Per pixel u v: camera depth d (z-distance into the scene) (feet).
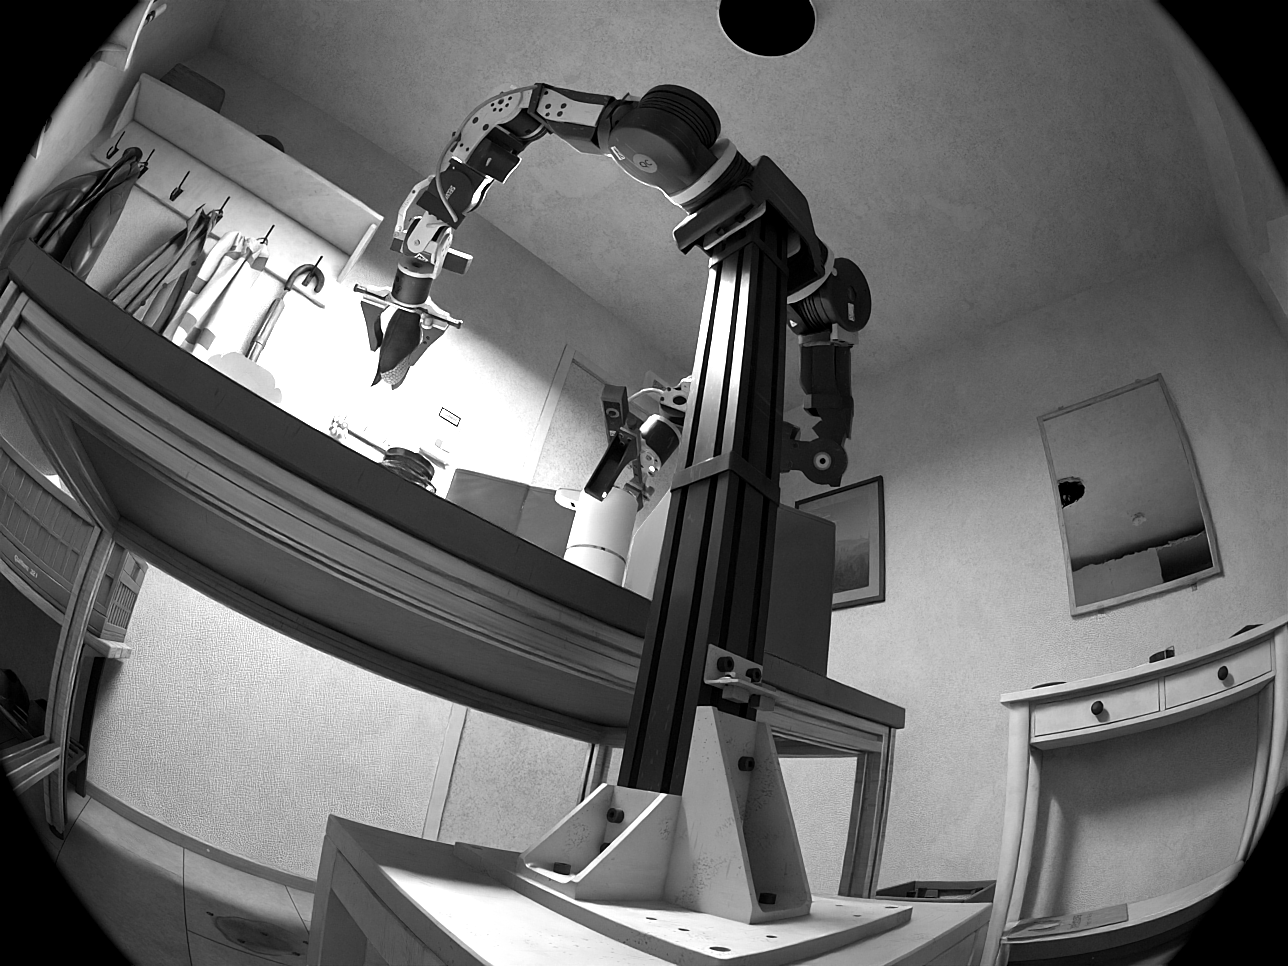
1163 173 3.776
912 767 5.100
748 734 1.154
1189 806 2.541
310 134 5.214
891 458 7.283
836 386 2.307
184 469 0.971
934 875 4.232
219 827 3.099
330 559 1.176
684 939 0.626
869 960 0.597
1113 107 3.479
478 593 1.443
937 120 4.603
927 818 4.659
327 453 1.201
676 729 1.138
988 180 5.006
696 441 1.540
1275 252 2.967
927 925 0.796
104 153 3.030
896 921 0.829
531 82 5.108
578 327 7.574
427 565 1.340
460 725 4.995
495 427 6.264
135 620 3.158
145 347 0.911
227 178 4.327
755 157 5.596
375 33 4.453
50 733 1.486
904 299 6.840
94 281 3.176
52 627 2.482
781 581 2.717
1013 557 5.359
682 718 1.114
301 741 3.935
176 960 1.106
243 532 1.725
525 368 6.770
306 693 4.112
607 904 0.795
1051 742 3.564
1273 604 2.594
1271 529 2.856
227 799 3.261
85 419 0.823
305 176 4.406
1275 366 3.078
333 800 3.939
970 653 5.261
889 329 7.347
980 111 4.321
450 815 4.644
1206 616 3.289
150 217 3.668
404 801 4.388
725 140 1.889
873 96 4.598
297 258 4.882
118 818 2.309
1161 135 3.371
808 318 2.356
